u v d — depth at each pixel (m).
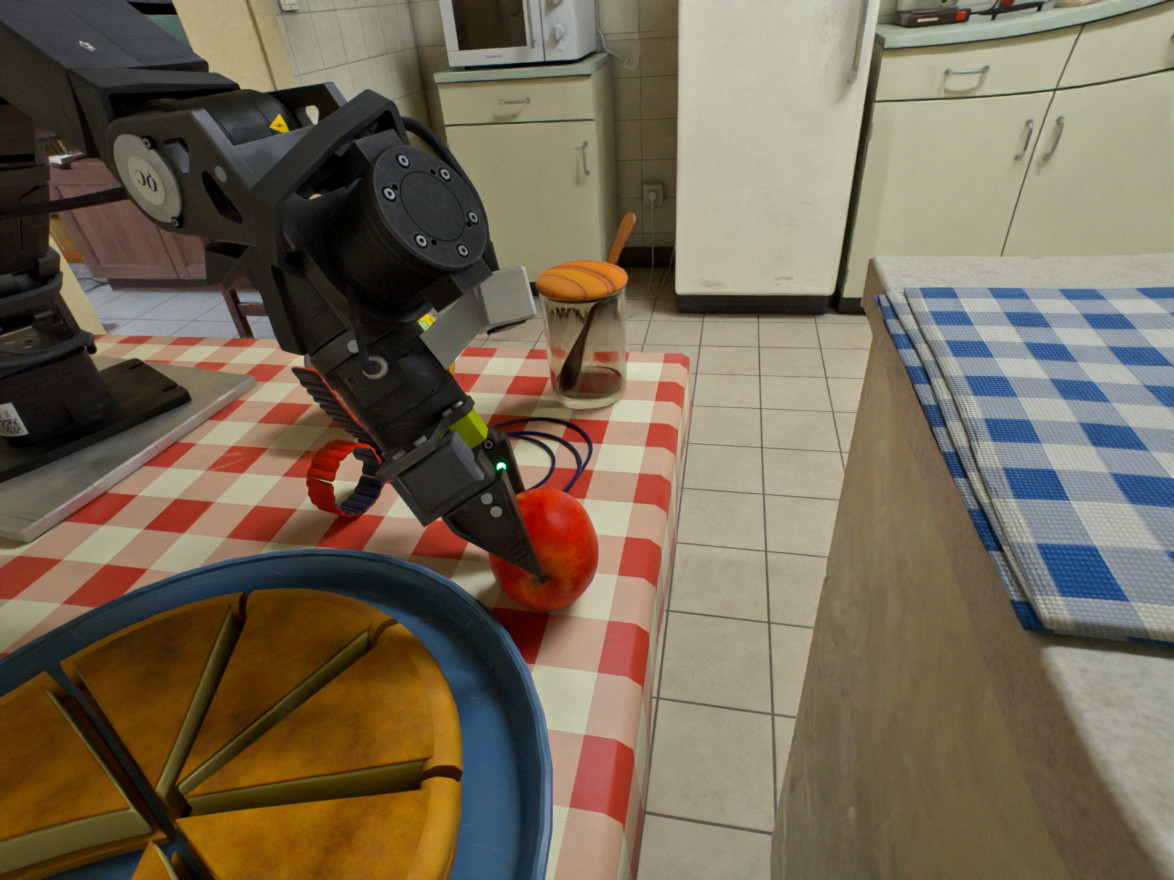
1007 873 0.215
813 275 2.262
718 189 2.163
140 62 0.308
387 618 0.352
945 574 0.282
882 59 1.912
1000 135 1.962
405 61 2.553
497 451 0.399
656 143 2.663
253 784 0.280
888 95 1.960
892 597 0.362
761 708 1.152
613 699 0.337
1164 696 0.175
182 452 0.557
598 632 0.372
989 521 0.224
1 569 0.453
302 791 0.286
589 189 2.421
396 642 0.336
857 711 0.427
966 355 0.311
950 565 0.276
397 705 0.306
